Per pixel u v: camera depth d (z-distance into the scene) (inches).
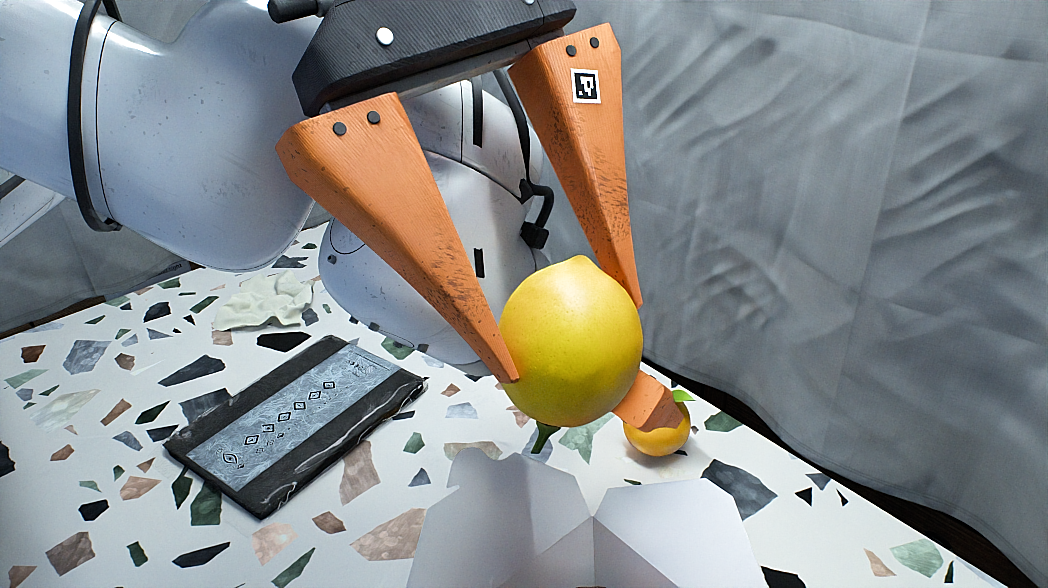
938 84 15.76
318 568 19.97
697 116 21.21
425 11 10.10
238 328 29.58
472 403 25.27
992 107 15.31
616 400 11.15
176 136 11.69
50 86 11.35
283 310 30.26
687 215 22.92
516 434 23.93
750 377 24.02
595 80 11.67
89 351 28.70
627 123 23.08
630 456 22.92
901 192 17.24
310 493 22.20
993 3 14.52
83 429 24.98
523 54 11.53
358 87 9.95
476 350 10.87
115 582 19.86
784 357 22.13
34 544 21.03
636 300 11.95
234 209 12.08
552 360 10.60
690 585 16.02
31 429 25.09
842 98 17.70
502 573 16.43
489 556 16.31
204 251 12.45
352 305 12.87
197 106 11.79
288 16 9.90
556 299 10.83
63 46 11.49
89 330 29.90
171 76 11.85
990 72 15.06
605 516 17.67
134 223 12.34
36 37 11.39
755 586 15.20
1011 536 19.11
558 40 11.40
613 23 22.02
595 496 21.65
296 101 12.35
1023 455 18.20
